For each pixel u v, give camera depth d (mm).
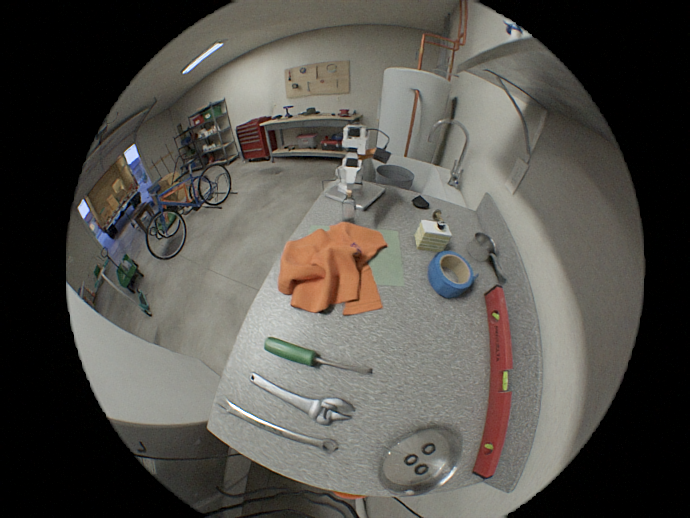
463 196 746
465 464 135
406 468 148
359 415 223
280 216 1876
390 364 278
